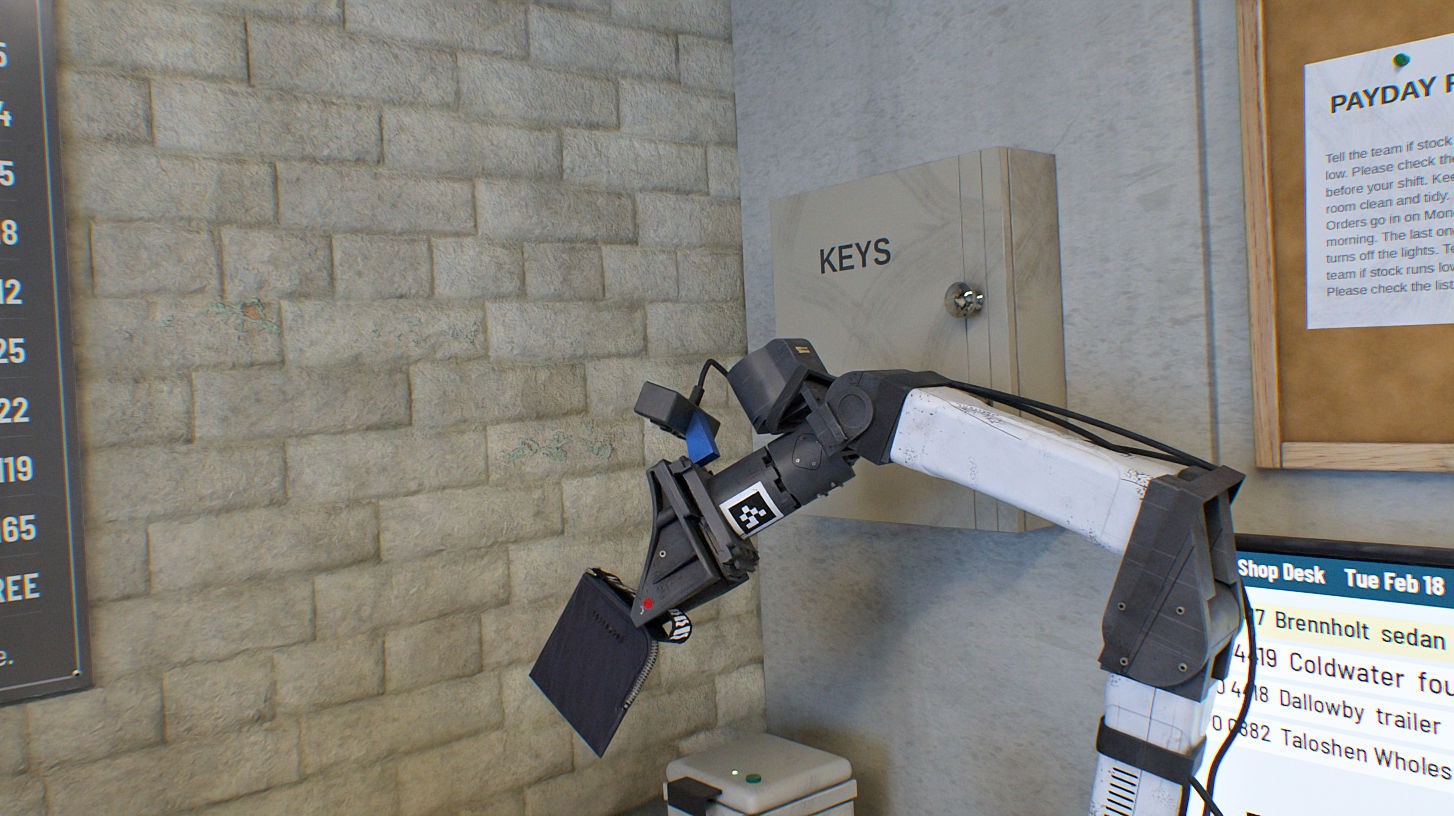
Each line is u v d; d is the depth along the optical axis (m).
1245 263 0.949
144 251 1.002
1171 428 1.008
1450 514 0.839
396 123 1.156
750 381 0.876
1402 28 0.834
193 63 1.031
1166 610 0.672
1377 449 0.854
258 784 1.056
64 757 0.954
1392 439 0.853
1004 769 1.170
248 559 1.055
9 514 0.928
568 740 1.273
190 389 1.027
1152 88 1.005
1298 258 0.900
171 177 1.019
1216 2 0.957
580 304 1.298
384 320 1.142
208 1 1.041
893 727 1.289
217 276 1.041
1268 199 0.909
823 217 1.207
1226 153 0.957
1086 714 1.091
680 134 1.393
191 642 1.021
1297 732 0.774
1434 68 0.818
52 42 0.954
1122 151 1.031
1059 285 1.083
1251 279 0.922
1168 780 0.696
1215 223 0.967
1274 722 0.786
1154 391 1.019
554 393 1.271
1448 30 0.811
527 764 1.238
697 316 1.403
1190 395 0.992
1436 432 0.830
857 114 1.284
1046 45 1.088
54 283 0.951
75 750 0.960
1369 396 0.864
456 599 1.189
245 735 1.052
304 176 1.094
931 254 1.095
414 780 1.154
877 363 1.157
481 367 1.215
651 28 1.372
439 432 1.182
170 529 1.013
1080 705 1.095
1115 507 0.701
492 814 1.209
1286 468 0.909
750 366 0.877
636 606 0.865
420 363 1.172
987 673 1.181
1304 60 0.889
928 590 1.238
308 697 1.087
